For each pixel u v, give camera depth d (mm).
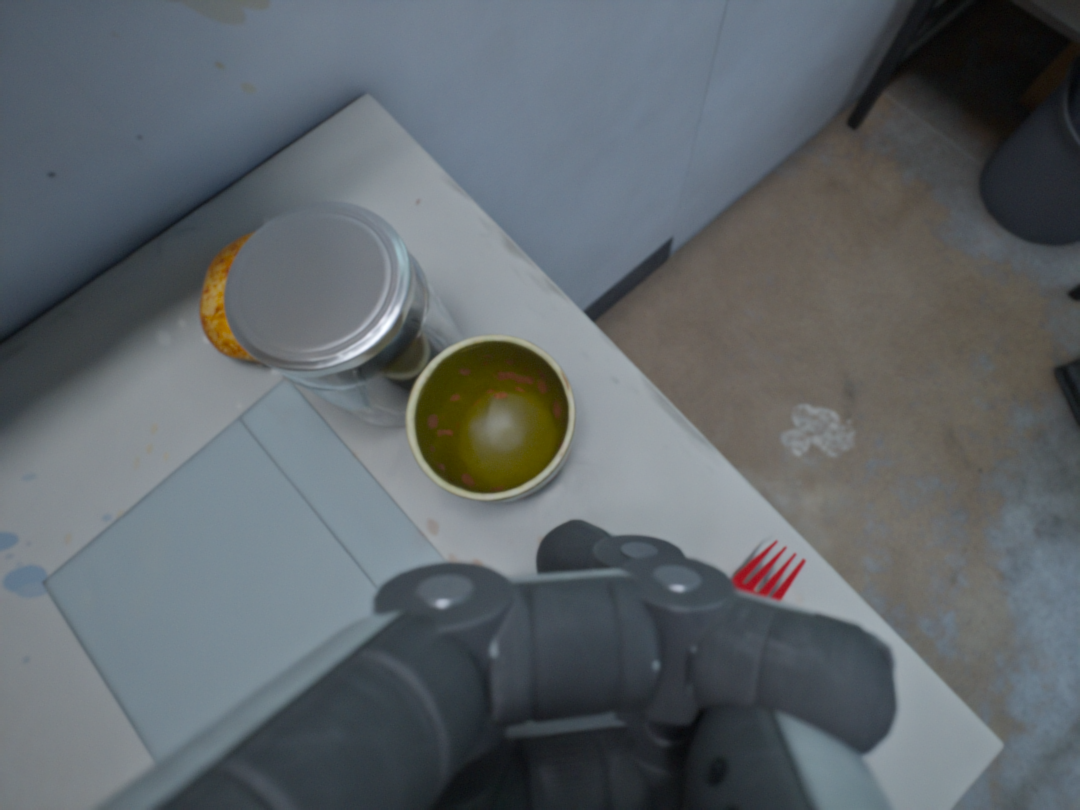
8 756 320
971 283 1304
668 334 1296
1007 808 1009
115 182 380
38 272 388
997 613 1101
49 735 322
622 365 374
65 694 328
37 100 319
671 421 362
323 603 337
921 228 1350
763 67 937
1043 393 1223
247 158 432
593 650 90
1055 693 1058
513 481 337
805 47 994
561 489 352
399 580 97
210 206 423
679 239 1306
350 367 251
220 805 52
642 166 900
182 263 409
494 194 683
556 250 911
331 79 431
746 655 89
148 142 375
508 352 316
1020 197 1262
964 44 1503
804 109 1235
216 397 378
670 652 94
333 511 352
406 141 433
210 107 386
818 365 1261
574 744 101
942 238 1340
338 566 343
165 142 383
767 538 339
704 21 719
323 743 61
